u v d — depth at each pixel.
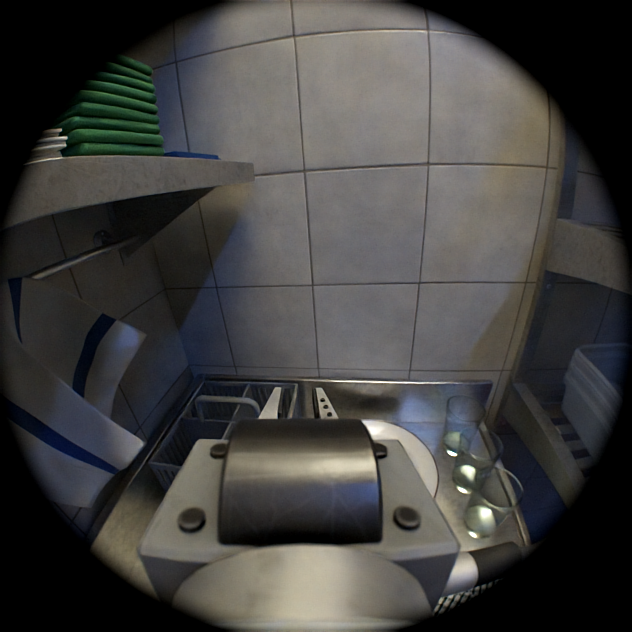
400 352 0.588
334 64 0.382
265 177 0.469
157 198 0.425
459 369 0.588
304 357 0.625
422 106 0.392
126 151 0.248
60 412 0.257
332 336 0.592
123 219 0.447
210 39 0.379
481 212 0.448
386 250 0.498
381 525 0.054
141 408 0.511
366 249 0.502
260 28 0.367
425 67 0.367
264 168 0.463
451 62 0.357
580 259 0.366
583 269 0.361
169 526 0.055
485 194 0.434
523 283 0.489
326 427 0.069
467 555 0.062
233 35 0.374
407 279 0.516
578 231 0.365
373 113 0.406
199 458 0.079
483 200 0.439
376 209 0.470
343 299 0.551
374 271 0.518
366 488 0.056
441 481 0.511
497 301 0.511
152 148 0.285
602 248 0.317
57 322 0.293
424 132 0.408
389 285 0.526
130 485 0.418
